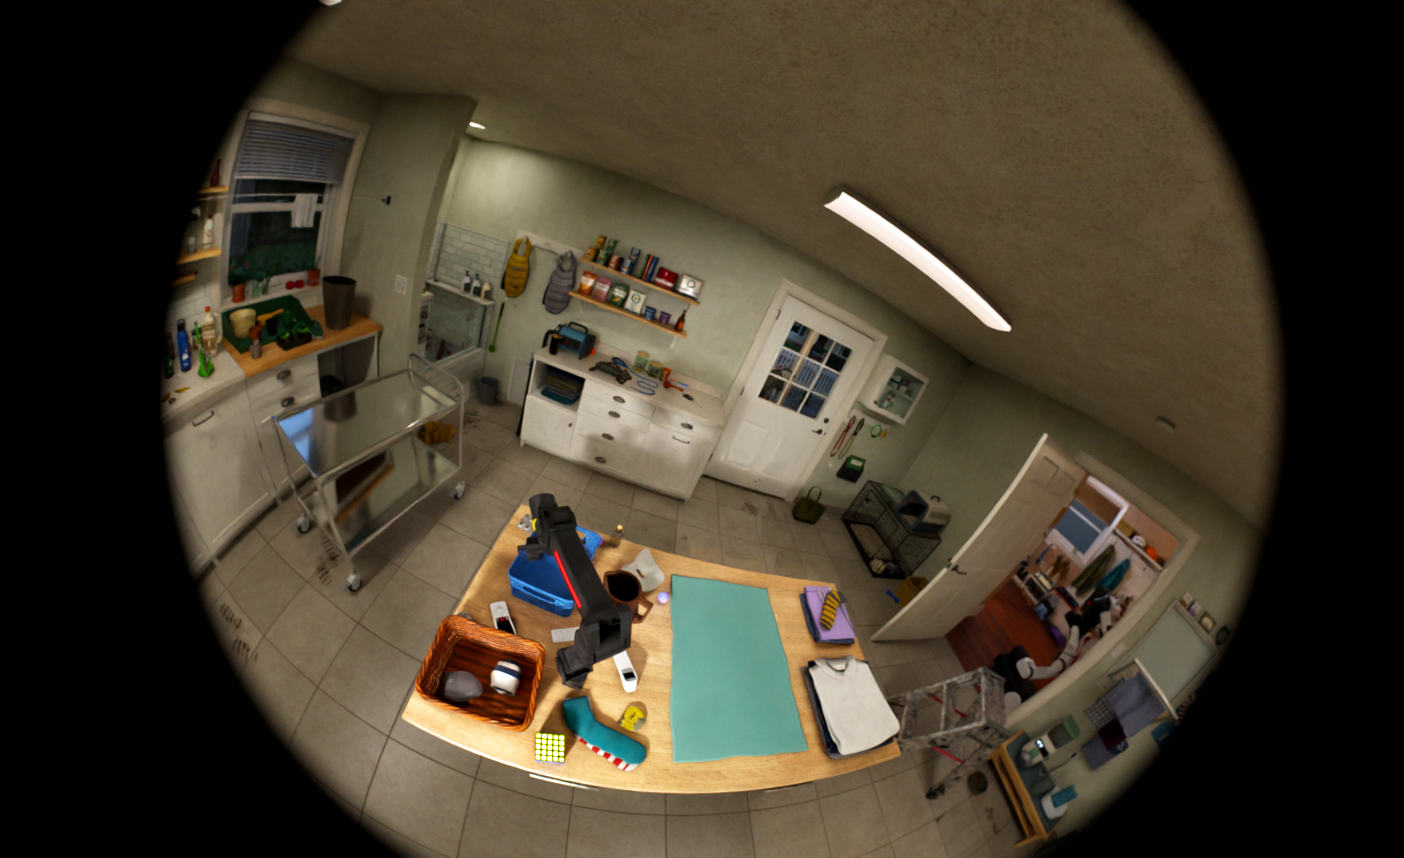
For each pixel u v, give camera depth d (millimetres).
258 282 541
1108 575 2195
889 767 976
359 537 857
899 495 3280
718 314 2720
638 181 2247
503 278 2374
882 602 2433
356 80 534
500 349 2641
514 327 2583
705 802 726
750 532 2765
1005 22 157
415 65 578
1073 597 2631
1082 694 755
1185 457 640
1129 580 1874
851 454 3370
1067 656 1221
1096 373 988
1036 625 2553
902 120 530
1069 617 1427
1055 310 859
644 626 795
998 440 2491
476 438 2207
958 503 2697
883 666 1741
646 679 642
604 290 2422
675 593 950
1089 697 693
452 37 451
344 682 409
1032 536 1705
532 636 610
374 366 1442
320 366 1229
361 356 1400
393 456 1353
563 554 478
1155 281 320
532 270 2420
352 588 744
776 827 641
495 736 343
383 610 807
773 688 728
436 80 760
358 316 1281
